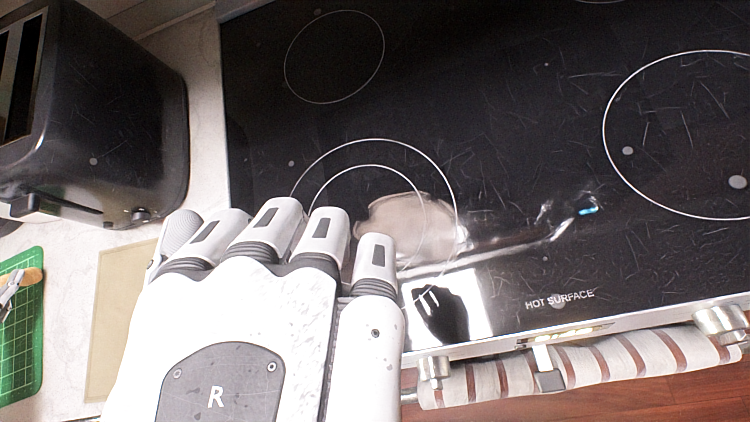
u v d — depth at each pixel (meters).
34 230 0.619
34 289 0.578
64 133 0.386
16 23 0.441
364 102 0.491
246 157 0.524
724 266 0.333
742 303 0.361
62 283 0.568
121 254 0.547
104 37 0.463
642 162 0.375
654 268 0.348
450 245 0.408
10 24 0.478
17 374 0.542
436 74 0.471
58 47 0.406
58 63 0.400
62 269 0.576
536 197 0.396
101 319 0.526
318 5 0.562
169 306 0.098
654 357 0.458
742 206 0.341
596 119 0.399
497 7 0.471
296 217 0.147
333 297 0.099
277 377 0.084
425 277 0.407
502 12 0.467
